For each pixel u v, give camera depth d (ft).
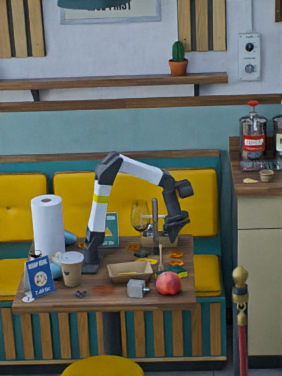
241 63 14.535
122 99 14.898
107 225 13.376
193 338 14.534
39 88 14.470
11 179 15.056
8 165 15.229
